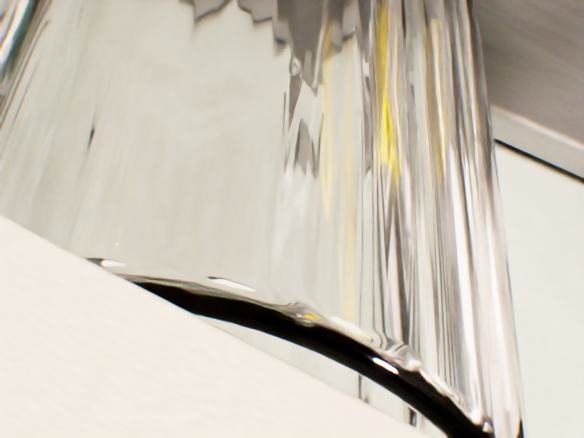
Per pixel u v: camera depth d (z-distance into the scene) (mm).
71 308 50
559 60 467
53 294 51
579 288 457
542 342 442
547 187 477
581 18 481
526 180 477
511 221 465
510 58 463
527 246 461
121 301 53
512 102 452
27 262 52
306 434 51
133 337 51
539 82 460
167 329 53
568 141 449
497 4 475
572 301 453
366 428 54
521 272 455
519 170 478
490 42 464
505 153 481
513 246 460
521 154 482
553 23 476
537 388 432
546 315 448
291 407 53
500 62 460
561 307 451
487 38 465
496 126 454
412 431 57
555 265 460
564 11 481
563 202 475
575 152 450
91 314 51
